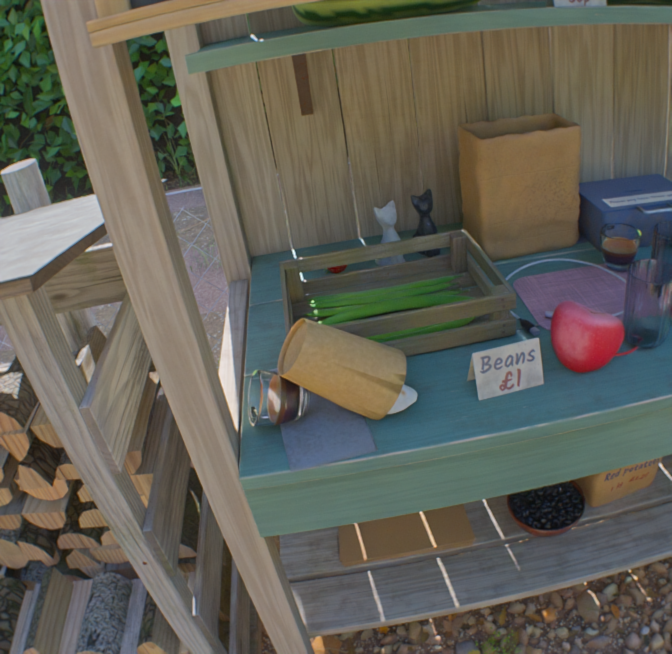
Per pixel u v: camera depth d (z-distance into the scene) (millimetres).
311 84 980
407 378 759
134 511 760
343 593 1032
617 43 967
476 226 963
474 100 1015
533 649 1208
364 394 671
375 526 1138
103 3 390
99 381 697
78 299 1142
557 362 739
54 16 413
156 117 4482
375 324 757
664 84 1012
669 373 683
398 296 880
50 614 1027
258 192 1074
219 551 1098
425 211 984
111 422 710
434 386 738
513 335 802
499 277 798
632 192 962
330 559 1100
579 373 714
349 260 943
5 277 510
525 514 1049
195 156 979
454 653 1257
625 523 1046
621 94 1020
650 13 729
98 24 370
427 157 1065
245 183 1063
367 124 1025
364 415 698
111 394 727
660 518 1036
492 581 1002
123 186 495
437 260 961
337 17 778
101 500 733
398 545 1091
